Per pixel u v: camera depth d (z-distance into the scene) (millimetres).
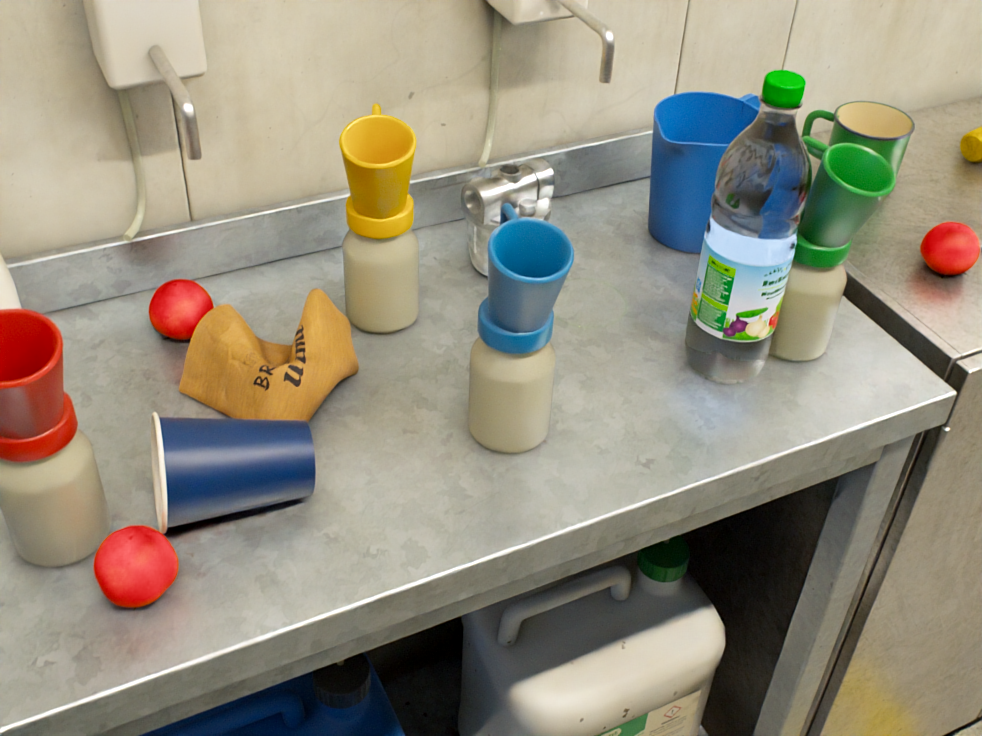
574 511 883
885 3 1321
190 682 769
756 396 1001
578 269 1141
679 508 921
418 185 1150
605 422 965
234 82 1011
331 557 836
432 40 1077
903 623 1341
